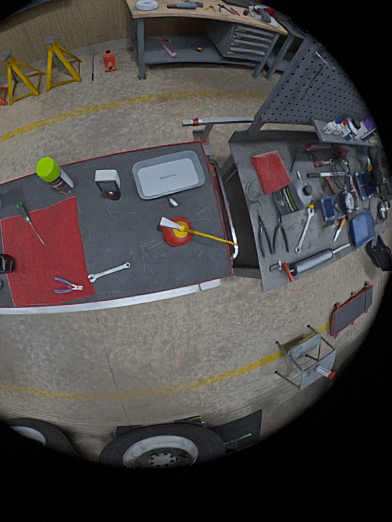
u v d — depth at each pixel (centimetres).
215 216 80.9
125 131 192.2
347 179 90.8
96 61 209.6
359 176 91.5
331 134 64.6
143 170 82.3
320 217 88.3
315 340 136.0
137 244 79.3
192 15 117.7
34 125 195.1
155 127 192.8
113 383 156.3
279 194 84.0
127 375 158.0
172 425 139.1
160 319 166.7
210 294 169.8
